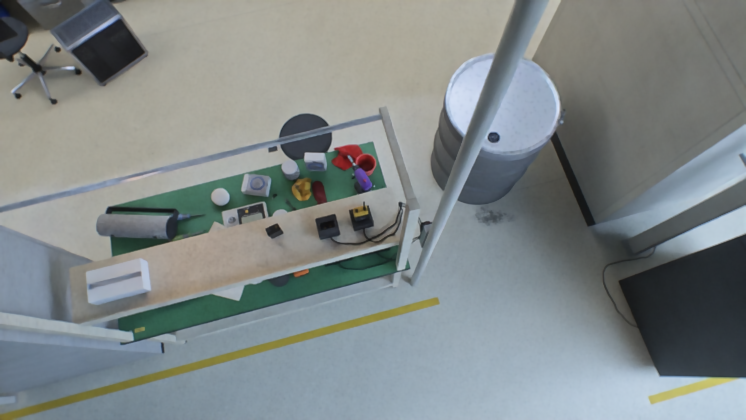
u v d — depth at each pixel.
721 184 3.057
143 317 2.504
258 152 3.610
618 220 3.381
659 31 2.259
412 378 3.085
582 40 2.878
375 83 3.774
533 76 2.798
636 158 2.658
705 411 2.986
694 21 2.051
